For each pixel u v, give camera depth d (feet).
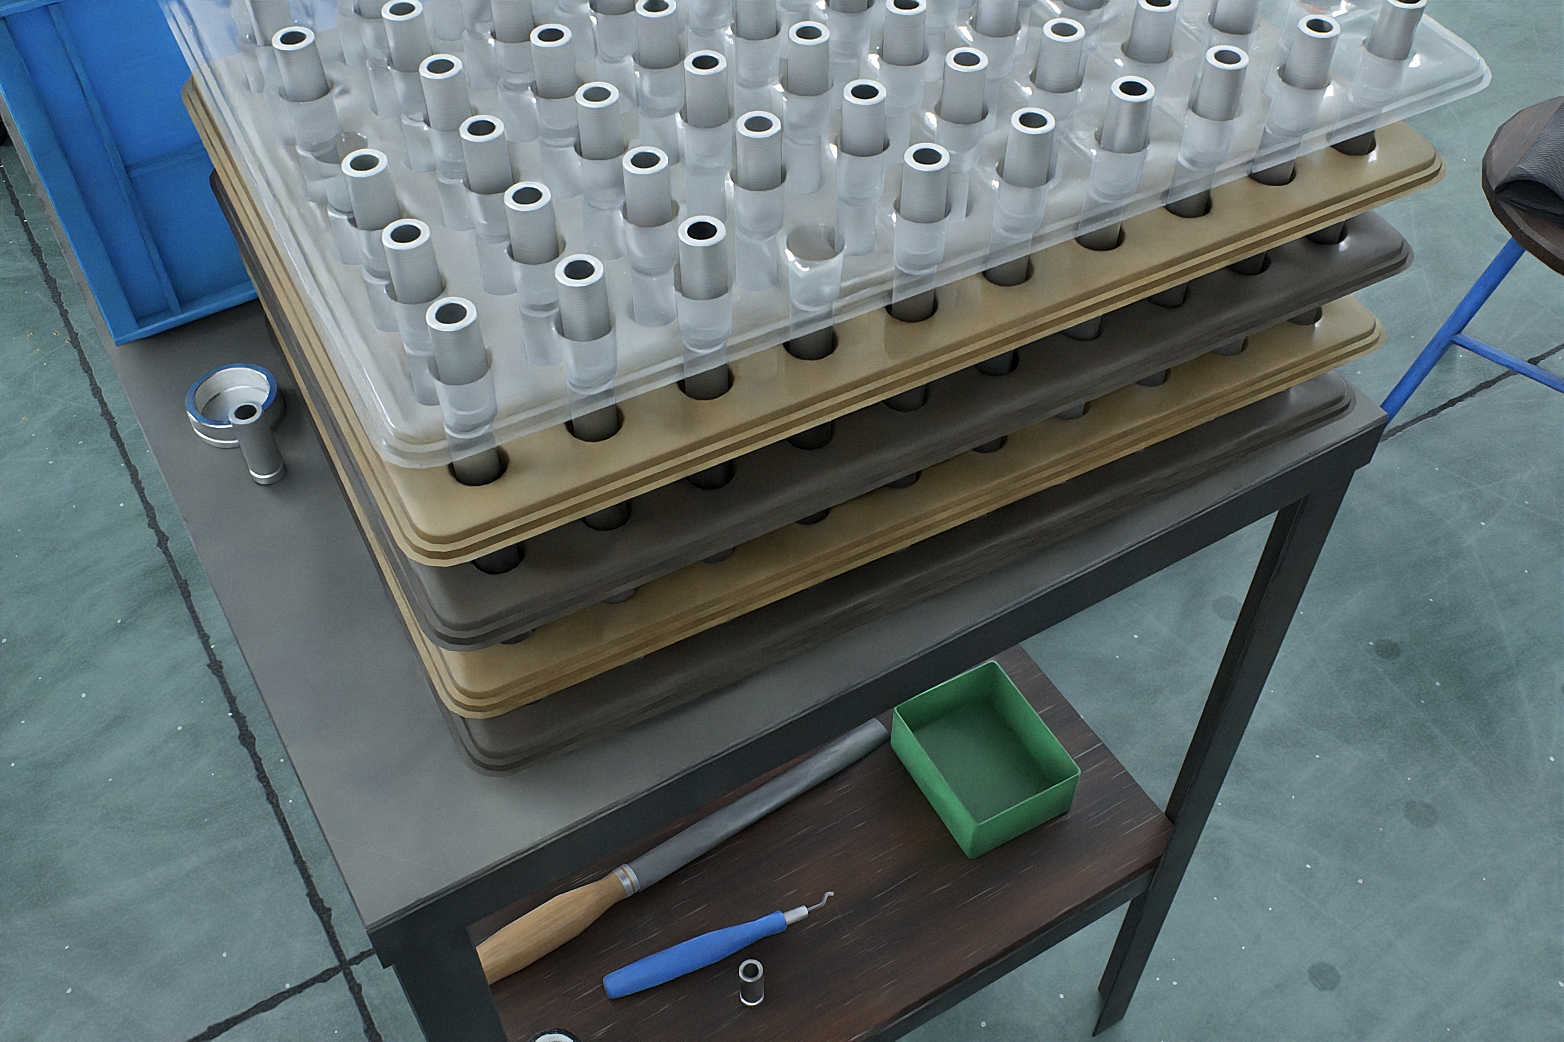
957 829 3.176
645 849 3.203
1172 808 3.230
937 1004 3.059
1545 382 4.564
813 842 3.213
